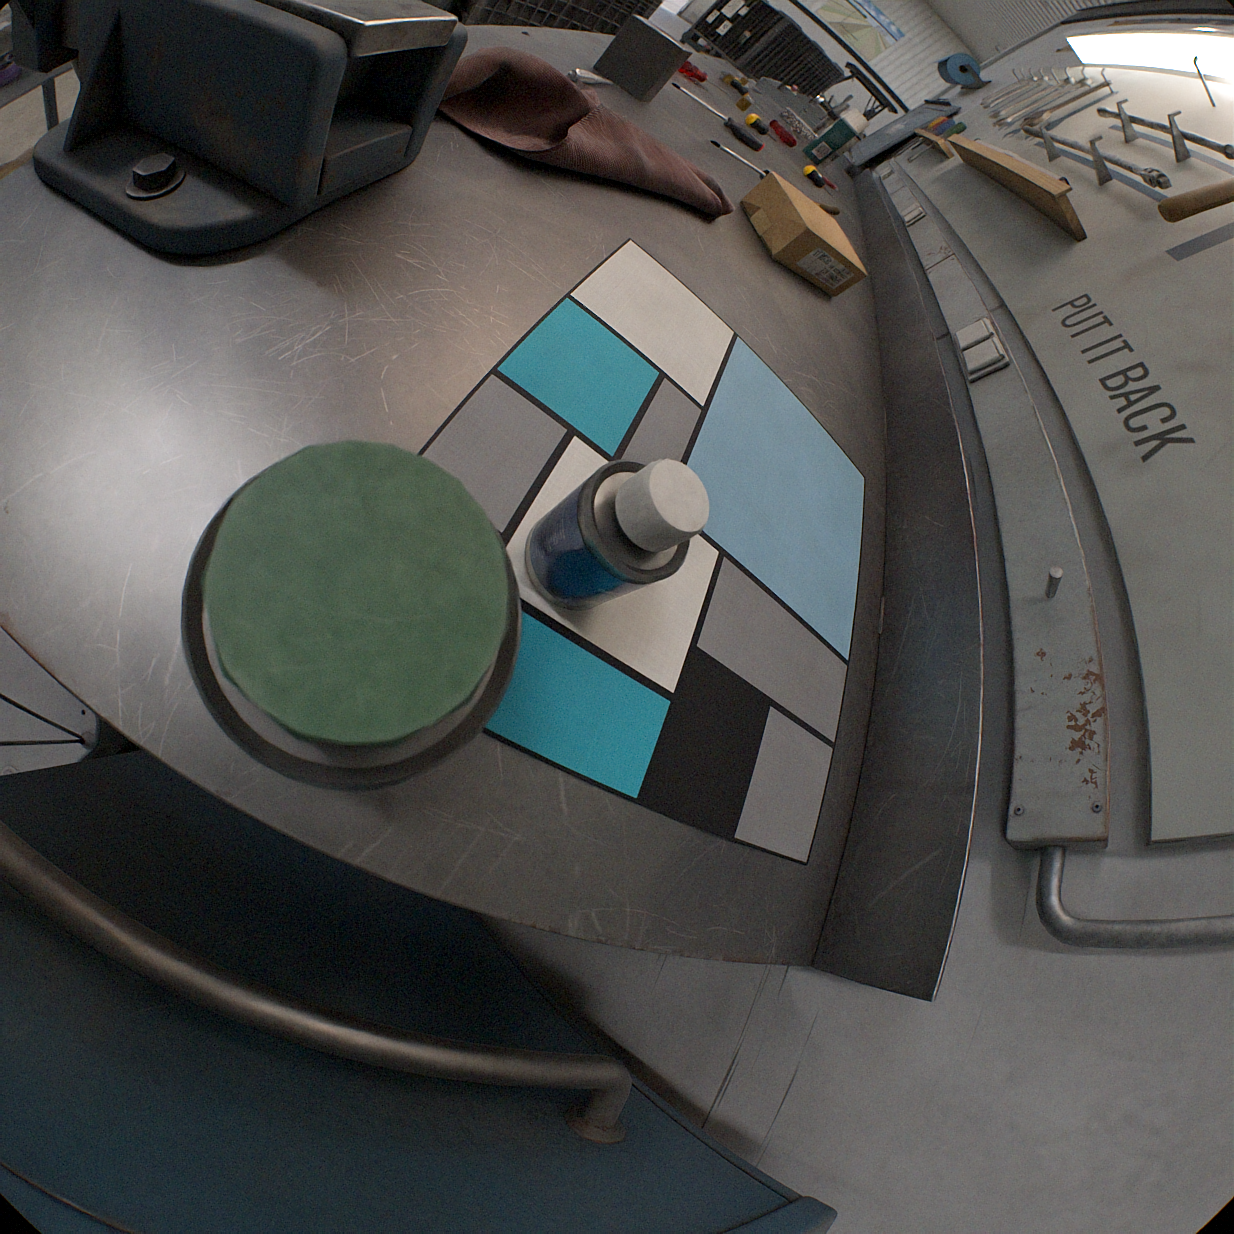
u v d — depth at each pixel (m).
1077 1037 0.109
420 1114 0.138
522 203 0.244
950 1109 0.133
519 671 0.183
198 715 0.116
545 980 0.479
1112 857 0.157
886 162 1.112
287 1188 0.055
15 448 0.079
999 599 0.317
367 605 0.071
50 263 0.079
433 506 0.081
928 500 0.380
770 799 0.246
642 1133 0.176
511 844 0.166
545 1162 0.130
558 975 0.469
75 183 0.070
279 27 0.060
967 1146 0.106
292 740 0.077
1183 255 0.179
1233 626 0.127
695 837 0.214
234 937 0.205
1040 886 0.173
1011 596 0.274
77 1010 0.062
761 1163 0.179
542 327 0.228
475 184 0.226
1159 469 0.201
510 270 0.226
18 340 0.075
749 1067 0.248
